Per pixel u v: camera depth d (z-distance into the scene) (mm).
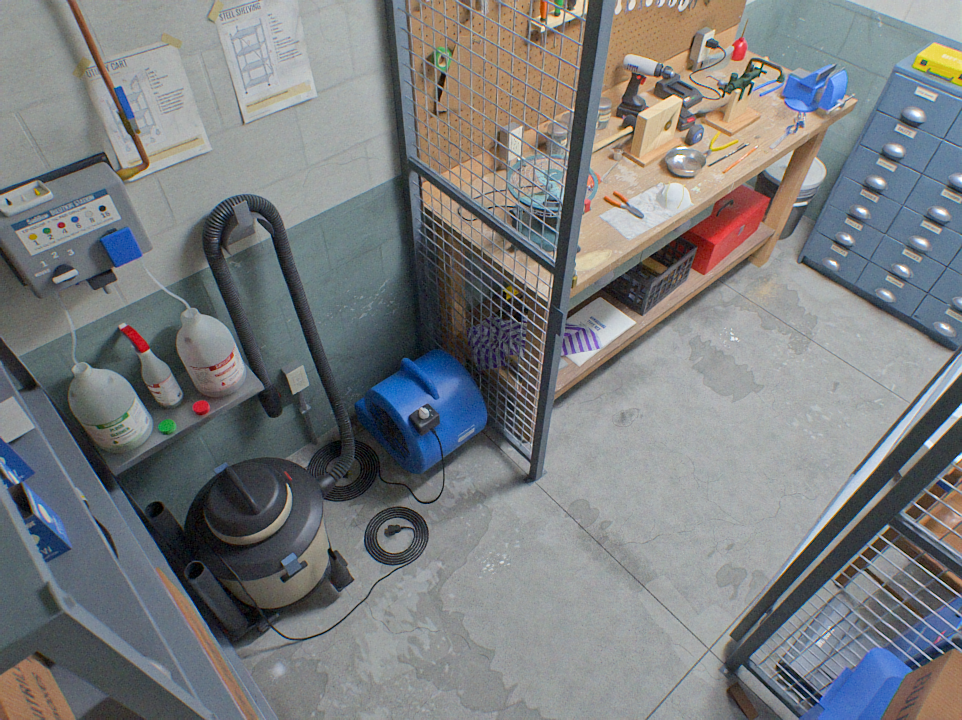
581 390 3068
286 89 1827
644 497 2742
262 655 2345
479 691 2285
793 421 2985
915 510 2084
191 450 2420
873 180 3058
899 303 3287
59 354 1854
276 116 1858
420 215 2420
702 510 2712
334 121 1992
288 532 2138
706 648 2386
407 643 2376
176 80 1627
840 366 3182
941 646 1765
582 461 2840
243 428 2534
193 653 1400
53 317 1780
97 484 1633
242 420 2504
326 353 2594
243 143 1840
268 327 2309
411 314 2807
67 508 1122
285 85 1819
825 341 3276
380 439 2787
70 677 964
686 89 2860
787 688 2168
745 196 3253
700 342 3258
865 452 2894
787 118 2817
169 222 1835
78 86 1501
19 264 1538
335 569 2304
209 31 1613
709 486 2779
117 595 1035
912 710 1382
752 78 2682
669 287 3054
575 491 2753
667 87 2867
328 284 2377
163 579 1706
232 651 2236
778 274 3557
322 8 1764
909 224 3060
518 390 2752
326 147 2027
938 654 1787
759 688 2310
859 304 3432
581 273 2232
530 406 2704
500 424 2781
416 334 2917
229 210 1851
